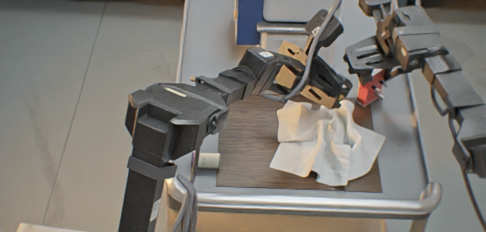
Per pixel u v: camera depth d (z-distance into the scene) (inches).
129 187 37.20
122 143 97.53
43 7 116.07
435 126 101.56
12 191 91.60
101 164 95.00
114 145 97.25
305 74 48.72
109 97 103.20
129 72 106.75
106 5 116.94
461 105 42.98
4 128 98.61
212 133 37.43
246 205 46.97
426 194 49.68
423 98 105.19
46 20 113.96
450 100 43.18
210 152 54.07
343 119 55.78
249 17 56.81
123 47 110.36
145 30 113.16
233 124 55.93
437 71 45.09
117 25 113.73
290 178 52.58
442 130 101.10
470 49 112.75
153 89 37.97
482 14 118.66
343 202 46.96
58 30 112.47
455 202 92.80
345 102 55.80
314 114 55.01
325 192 51.93
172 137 35.72
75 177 93.42
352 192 52.01
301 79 49.00
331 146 52.78
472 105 43.22
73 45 110.28
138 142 36.17
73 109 101.40
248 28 57.53
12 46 109.67
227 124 55.91
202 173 52.71
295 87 49.18
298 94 58.46
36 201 90.70
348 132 53.35
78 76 105.83
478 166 39.63
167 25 114.14
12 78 105.09
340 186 52.24
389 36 49.94
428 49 46.09
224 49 61.77
